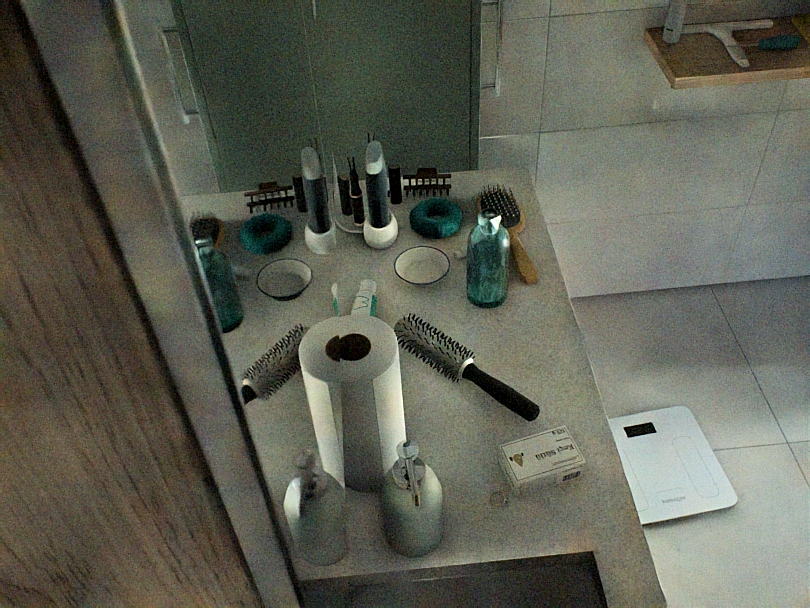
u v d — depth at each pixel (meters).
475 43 1.377
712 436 2.083
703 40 1.782
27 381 0.231
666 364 2.254
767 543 1.874
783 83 1.969
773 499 1.951
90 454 0.259
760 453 2.041
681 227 2.281
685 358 2.266
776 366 2.231
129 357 0.228
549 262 1.315
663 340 2.315
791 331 2.315
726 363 2.246
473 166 1.560
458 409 1.120
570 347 1.188
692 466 1.990
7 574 0.309
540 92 1.930
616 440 2.053
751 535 1.889
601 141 2.047
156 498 0.280
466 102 1.456
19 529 0.287
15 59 0.162
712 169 2.142
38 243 0.196
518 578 0.998
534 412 1.068
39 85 0.167
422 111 1.462
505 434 1.088
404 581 0.982
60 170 0.182
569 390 1.134
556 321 1.225
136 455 0.261
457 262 1.326
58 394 0.237
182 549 0.307
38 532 0.290
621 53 1.875
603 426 1.089
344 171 1.542
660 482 1.964
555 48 1.851
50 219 0.191
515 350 1.189
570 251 2.311
